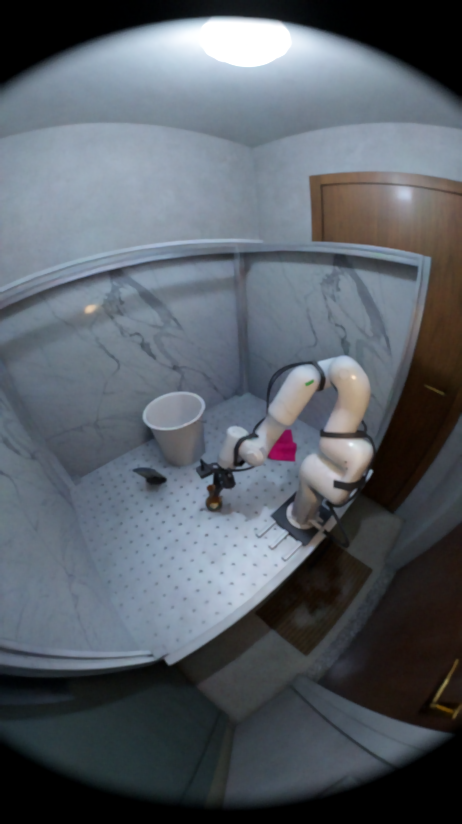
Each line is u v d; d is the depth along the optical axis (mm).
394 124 282
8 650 99
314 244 706
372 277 637
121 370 977
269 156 844
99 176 574
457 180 288
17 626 164
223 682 700
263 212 1146
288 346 1121
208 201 952
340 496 544
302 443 1143
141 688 390
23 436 689
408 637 410
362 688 340
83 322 775
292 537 763
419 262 454
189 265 938
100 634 361
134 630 513
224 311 1186
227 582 653
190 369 1223
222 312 1182
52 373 775
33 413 778
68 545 587
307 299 905
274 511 834
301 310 959
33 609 230
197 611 575
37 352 700
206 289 1056
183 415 1187
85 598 443
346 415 531
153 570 693
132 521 859
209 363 1287
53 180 465
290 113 444
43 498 611
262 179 989
